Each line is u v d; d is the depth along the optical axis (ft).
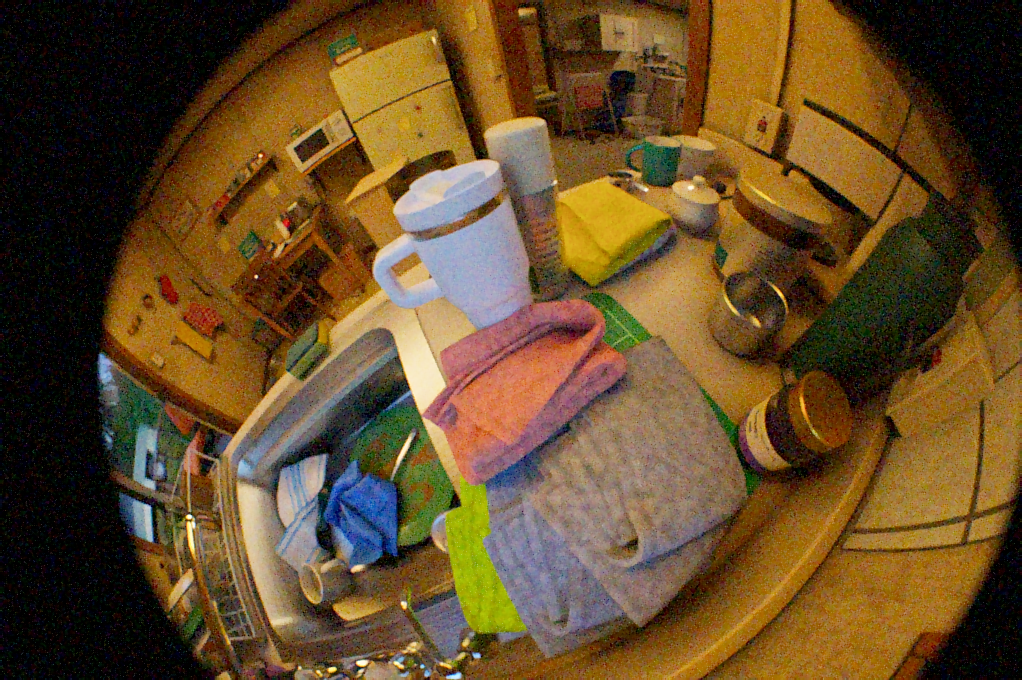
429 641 0.428
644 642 0.486
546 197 0.729
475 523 0.701
